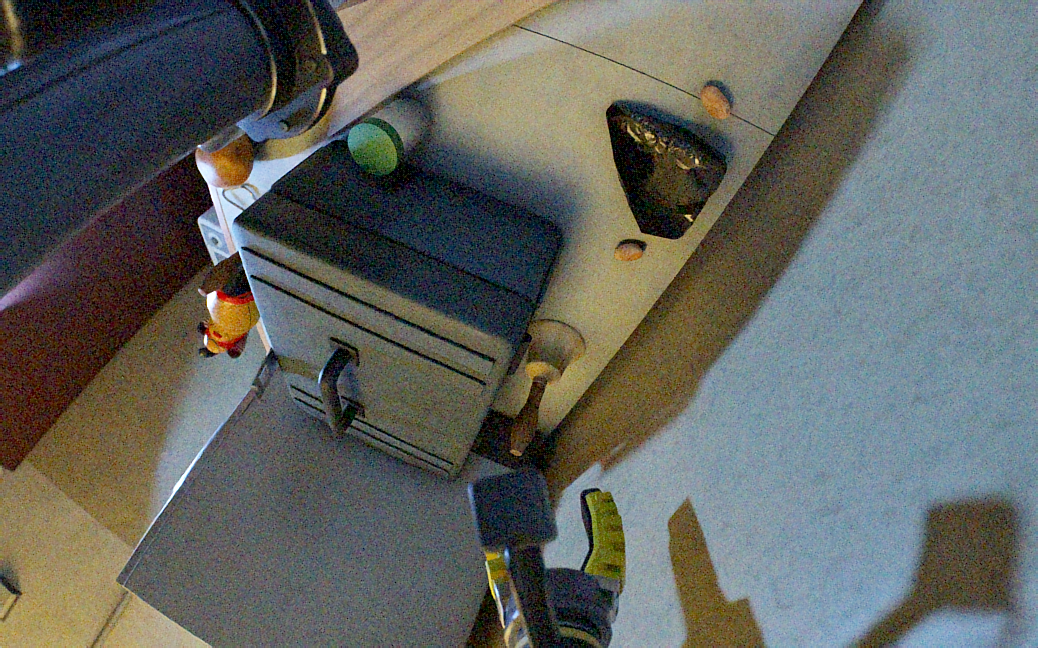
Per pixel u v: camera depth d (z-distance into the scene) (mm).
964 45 130
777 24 234
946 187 131
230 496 546
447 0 285
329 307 371
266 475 578
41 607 733
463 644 503
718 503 212
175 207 1222
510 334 323
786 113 272
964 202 120
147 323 1297
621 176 344
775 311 236
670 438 309
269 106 157
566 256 444
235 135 220
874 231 170
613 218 392
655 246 398
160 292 1295
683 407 310
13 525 815
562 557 417
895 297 145
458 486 638
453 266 353
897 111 172
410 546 569
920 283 133
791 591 135
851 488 132
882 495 117
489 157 391
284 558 517
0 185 72
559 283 474
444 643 499
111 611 795
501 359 336
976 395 96
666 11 256
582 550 374
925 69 155
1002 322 94
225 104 133
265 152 479
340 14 315
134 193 1044
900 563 98
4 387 806
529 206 415
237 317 543
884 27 196
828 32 224
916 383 121
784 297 232
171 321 1327
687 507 241
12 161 74
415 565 554
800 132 277
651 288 435
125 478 999
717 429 249
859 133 202
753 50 252
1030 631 55
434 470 579
